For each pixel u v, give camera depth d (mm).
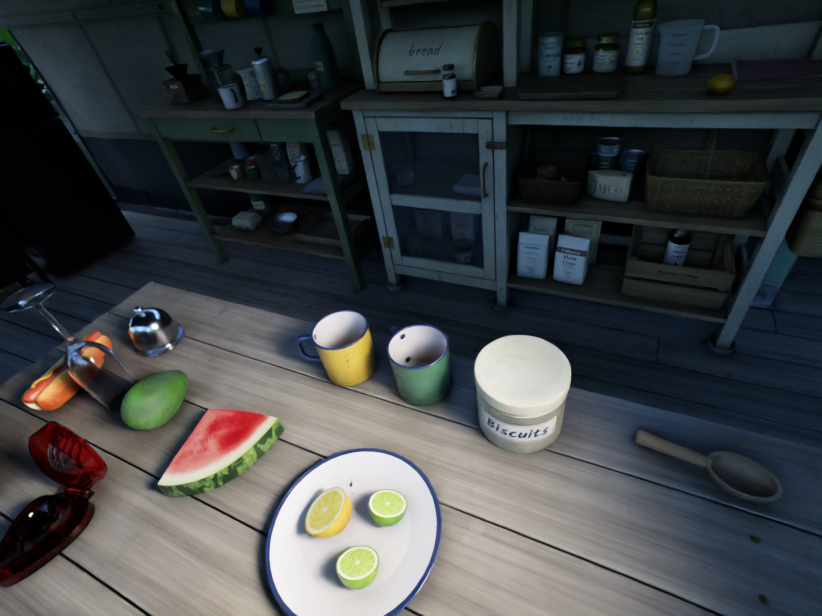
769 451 494
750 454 494
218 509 526
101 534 519
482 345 1780
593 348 1690
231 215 3013
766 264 1333
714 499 462
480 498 495
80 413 676
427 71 1429
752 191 1273
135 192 3350
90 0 2352
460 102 1393
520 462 523
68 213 2554
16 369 2035
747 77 1195
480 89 1411
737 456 472
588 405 572
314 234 2280
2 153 2256
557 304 1913
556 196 1528
